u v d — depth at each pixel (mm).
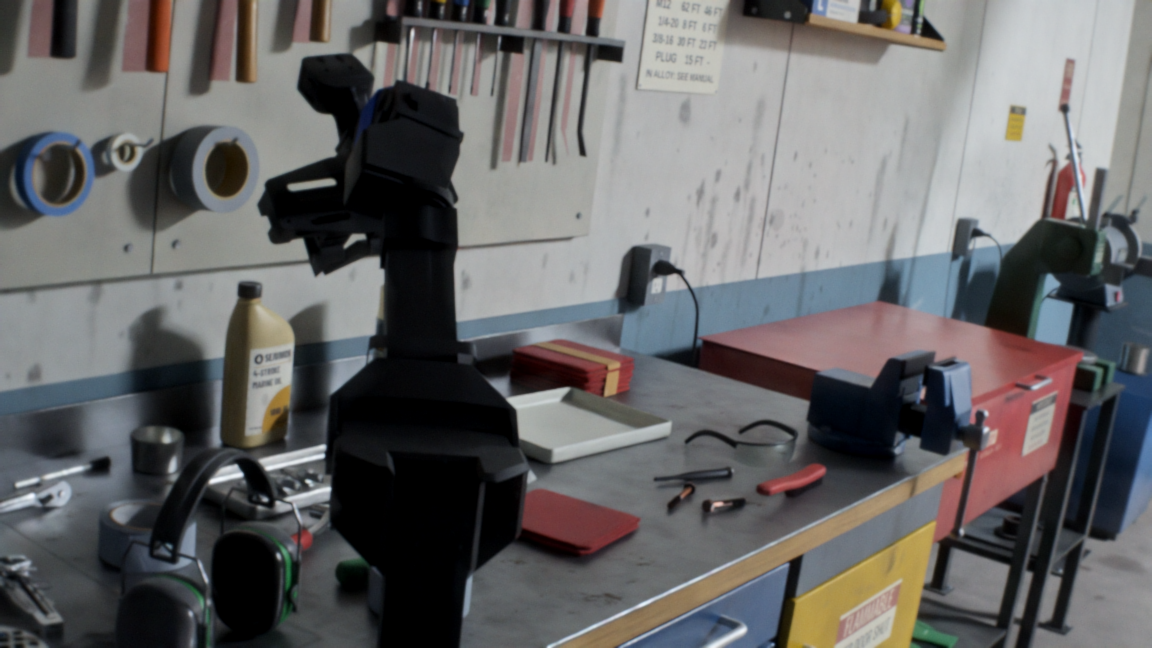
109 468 1765
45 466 1735
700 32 2810
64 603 1364
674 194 2884
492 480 675
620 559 1708
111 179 1728
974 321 4595
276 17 1885
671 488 2000
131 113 1728
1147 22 5429
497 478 677
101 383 1819
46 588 1344
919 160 3900
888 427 2280
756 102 3069
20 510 1580
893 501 2177
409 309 801
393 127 887
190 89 1796
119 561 1467
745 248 3185
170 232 1830
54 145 1618
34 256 1659
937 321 3464
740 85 2996
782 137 3205
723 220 3073
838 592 2102
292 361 1963
